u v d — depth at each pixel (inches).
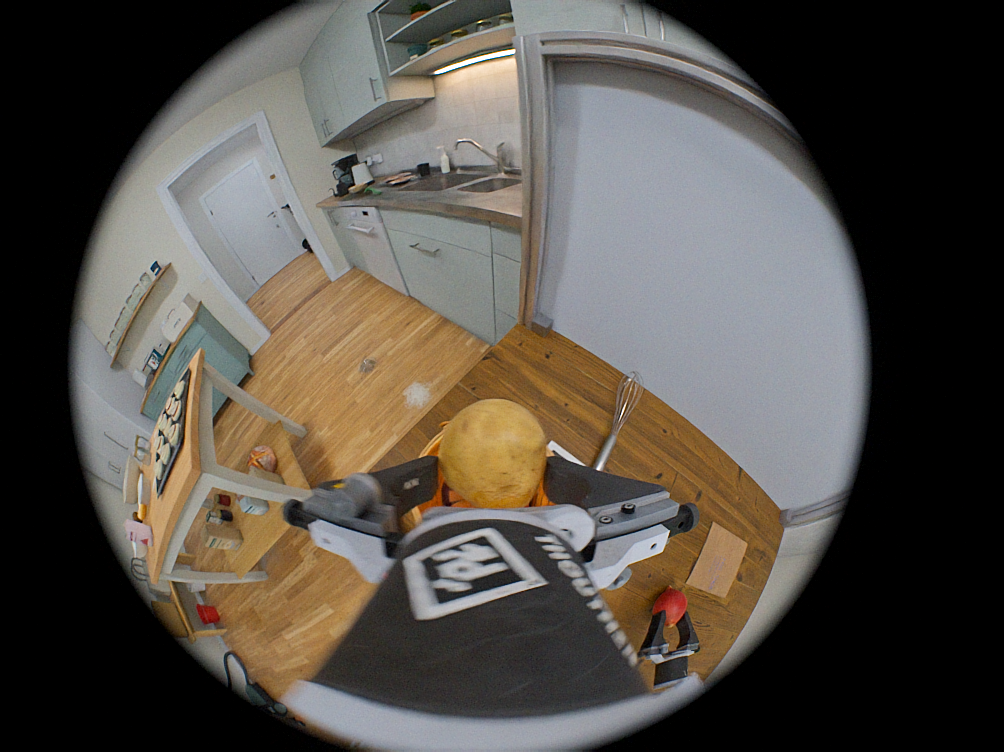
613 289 13.40
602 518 2.39
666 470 12.37
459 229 30.74
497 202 24.41
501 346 20.70
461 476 4.94
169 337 27.60
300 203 55.00
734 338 7.51
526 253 15.11
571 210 11.49
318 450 45.12
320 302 79.02
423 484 4.94
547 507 2.14
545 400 17.35
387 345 60.32
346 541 2.14
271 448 35.35
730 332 7.63
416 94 24.54
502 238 26.87
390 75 17.43
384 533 2.50
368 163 52.93
